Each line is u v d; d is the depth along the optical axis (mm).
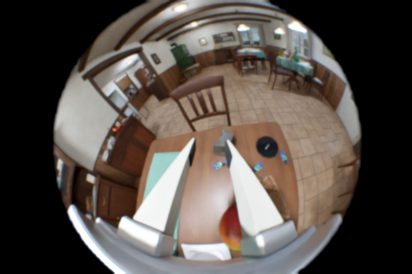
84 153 484
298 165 733
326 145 572
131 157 1149
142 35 751
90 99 488
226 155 94
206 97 2034
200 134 455
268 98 1408
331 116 600
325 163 505
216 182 315
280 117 1131
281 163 261
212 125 1489
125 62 1643
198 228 241
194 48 3025
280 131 318
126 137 1079
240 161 68
